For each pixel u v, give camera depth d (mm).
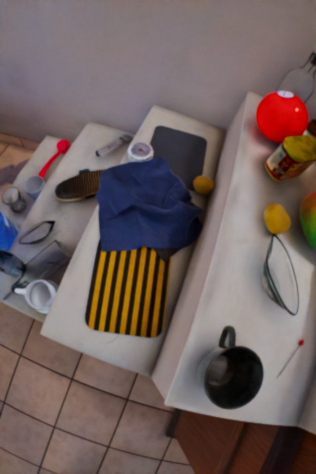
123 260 530
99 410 1137
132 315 496
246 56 455
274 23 343
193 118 708
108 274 517
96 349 469
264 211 412
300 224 416
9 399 1078
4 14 445
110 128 870
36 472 942
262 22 353
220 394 287
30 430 1037
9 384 1109
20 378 1131
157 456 1078
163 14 415
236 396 274
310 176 464
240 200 412
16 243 690
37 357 1184
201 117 701
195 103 657
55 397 1127
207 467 649
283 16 316
